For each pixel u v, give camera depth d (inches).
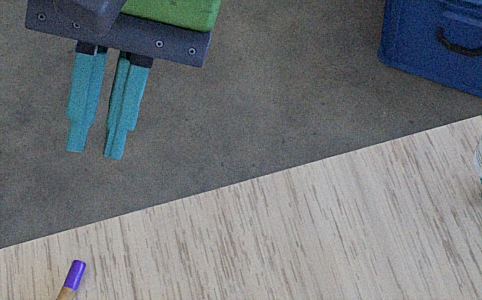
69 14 10.64
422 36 61.81
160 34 13.80
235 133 65.80
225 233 20.71
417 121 64.01
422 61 64.78
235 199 21.20
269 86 67.89
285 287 19.69
